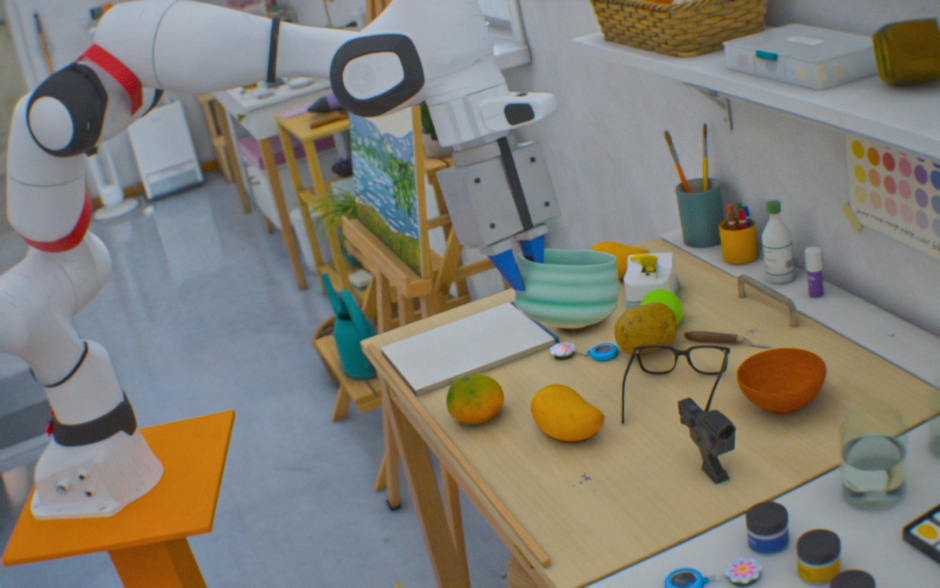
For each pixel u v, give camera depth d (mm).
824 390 1430
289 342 3794
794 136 1696
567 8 2317
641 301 1763
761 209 1866
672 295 1674
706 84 1455
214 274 4587
